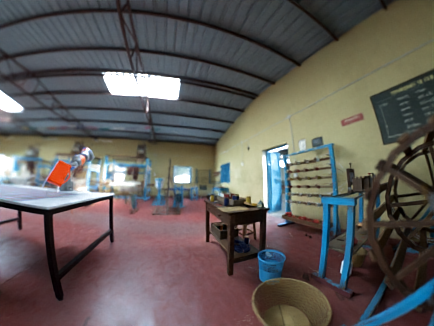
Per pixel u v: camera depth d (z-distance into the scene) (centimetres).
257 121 443.9
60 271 58.9
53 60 200.4
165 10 159.5
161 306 71.9
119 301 67.9
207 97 454.8
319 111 228.1
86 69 266.3
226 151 697.0
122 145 721.8
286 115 317.8
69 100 364.8
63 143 596.9
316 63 220.4
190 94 435.6
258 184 423.2
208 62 289.8
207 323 60.3
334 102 195.8
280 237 201.2
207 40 228.5
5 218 112.9
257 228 256.4
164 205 510.9
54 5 86.9
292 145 299.3
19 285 37.0
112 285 82.6
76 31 155.2
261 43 224.0
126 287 84.7
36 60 176.1
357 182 110.7
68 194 119.6
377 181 47.7
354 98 159.8
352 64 151.7
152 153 773.6
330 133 207.7
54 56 190.3
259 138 431.1
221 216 146.8
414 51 59.8
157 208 445.2
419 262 19.9
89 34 170.8
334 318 45.7
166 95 436.8
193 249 172.7
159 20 176.1
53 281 49.5
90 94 364.2
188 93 433.8
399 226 33.6
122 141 724.9
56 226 164.0
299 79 269.8
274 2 135.3
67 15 115.1
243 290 92.3
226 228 210.4
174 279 106.3
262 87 389.5
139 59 259.2
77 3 103.7
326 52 193.4
